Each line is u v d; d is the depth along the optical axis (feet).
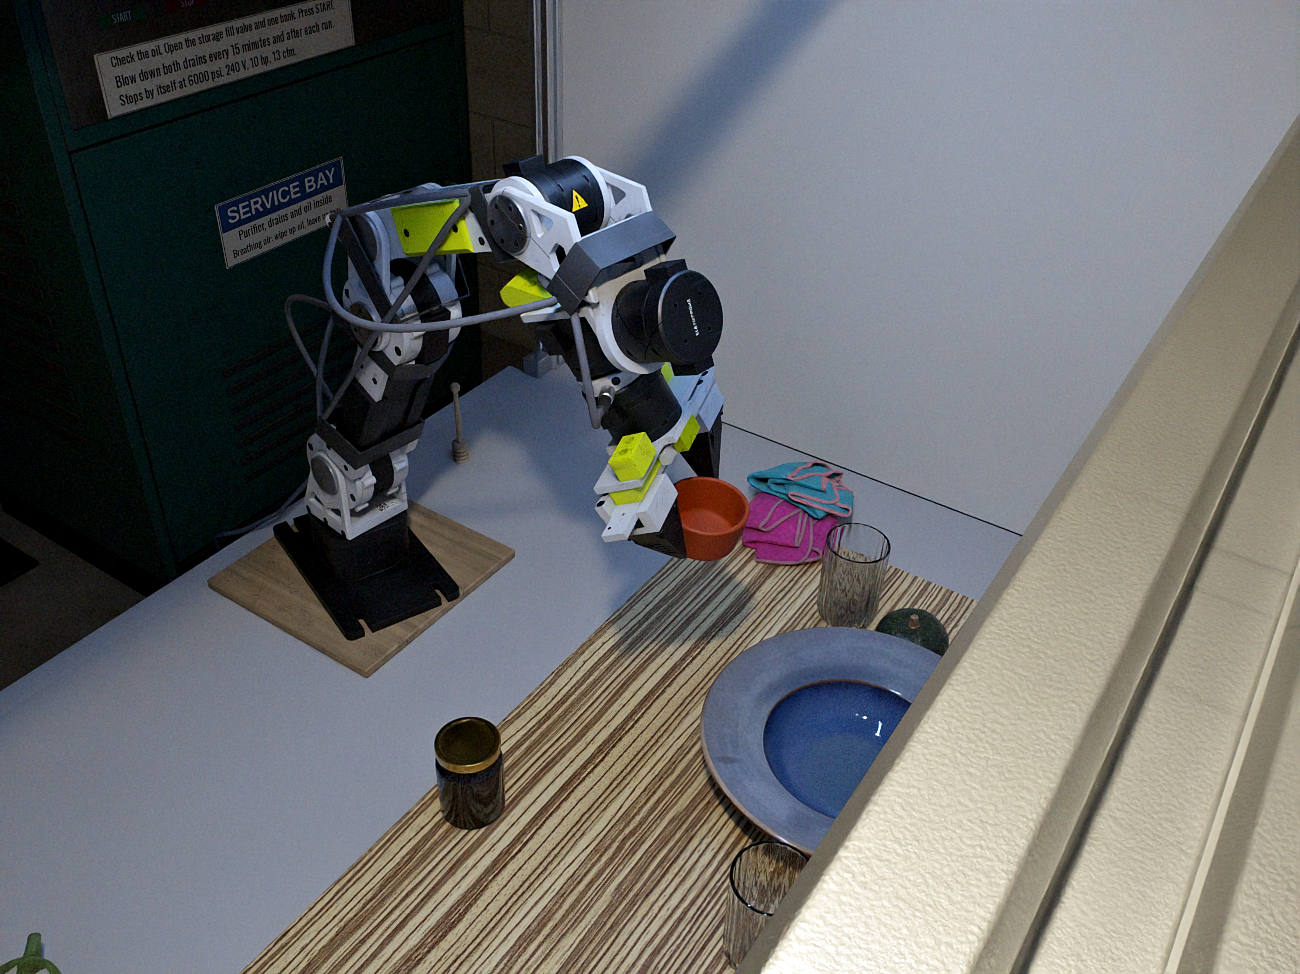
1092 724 0.235
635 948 3.028
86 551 7.768
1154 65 3.463
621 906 3.126
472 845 3.266
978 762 0.225
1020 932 0.200
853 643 3.718
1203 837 0.239
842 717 3.641
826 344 4.587
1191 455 0.314
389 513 3.975
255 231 6.886
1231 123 3.422
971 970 0.189
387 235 2.999
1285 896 0.203
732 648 3.941
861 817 0.213
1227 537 0.322
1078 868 0.232
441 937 3.033
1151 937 0.220
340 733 3.580
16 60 5.460
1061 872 0.231
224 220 6.669
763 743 3.428
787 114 4.206
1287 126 3.346
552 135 4.752
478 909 3.103
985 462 4.440
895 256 4.237
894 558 4.365
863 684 3.638
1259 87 3.338
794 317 4.610
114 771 3.431
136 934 3.010
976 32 3.702
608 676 3.815
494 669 3.824
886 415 4.589
